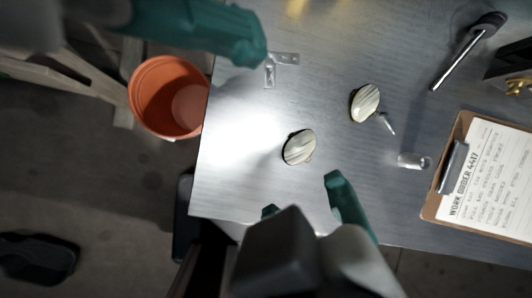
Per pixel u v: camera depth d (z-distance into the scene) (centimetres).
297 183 36.2
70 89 64.7
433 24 35.5
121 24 6.9
